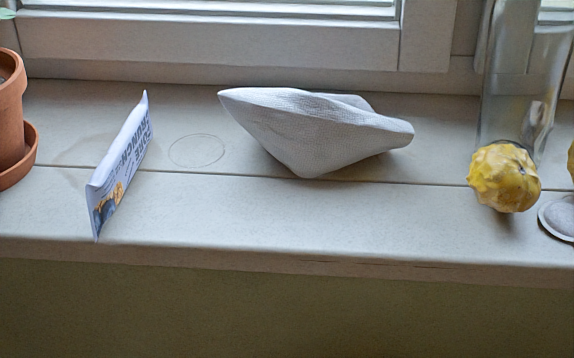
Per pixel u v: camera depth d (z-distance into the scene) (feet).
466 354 2.443
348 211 1.931
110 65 2.555
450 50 2.338
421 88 2.506
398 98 2.492
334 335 2.442
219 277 2.328
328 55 2.372
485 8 2.245
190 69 2.538
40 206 1.945
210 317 2.441
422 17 2.269
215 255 1.816
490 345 2.408
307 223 1.885
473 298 2.290
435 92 2.511
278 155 2.058
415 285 2.278
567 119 2.369
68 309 2.476
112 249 1.833
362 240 1.826
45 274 2.386
